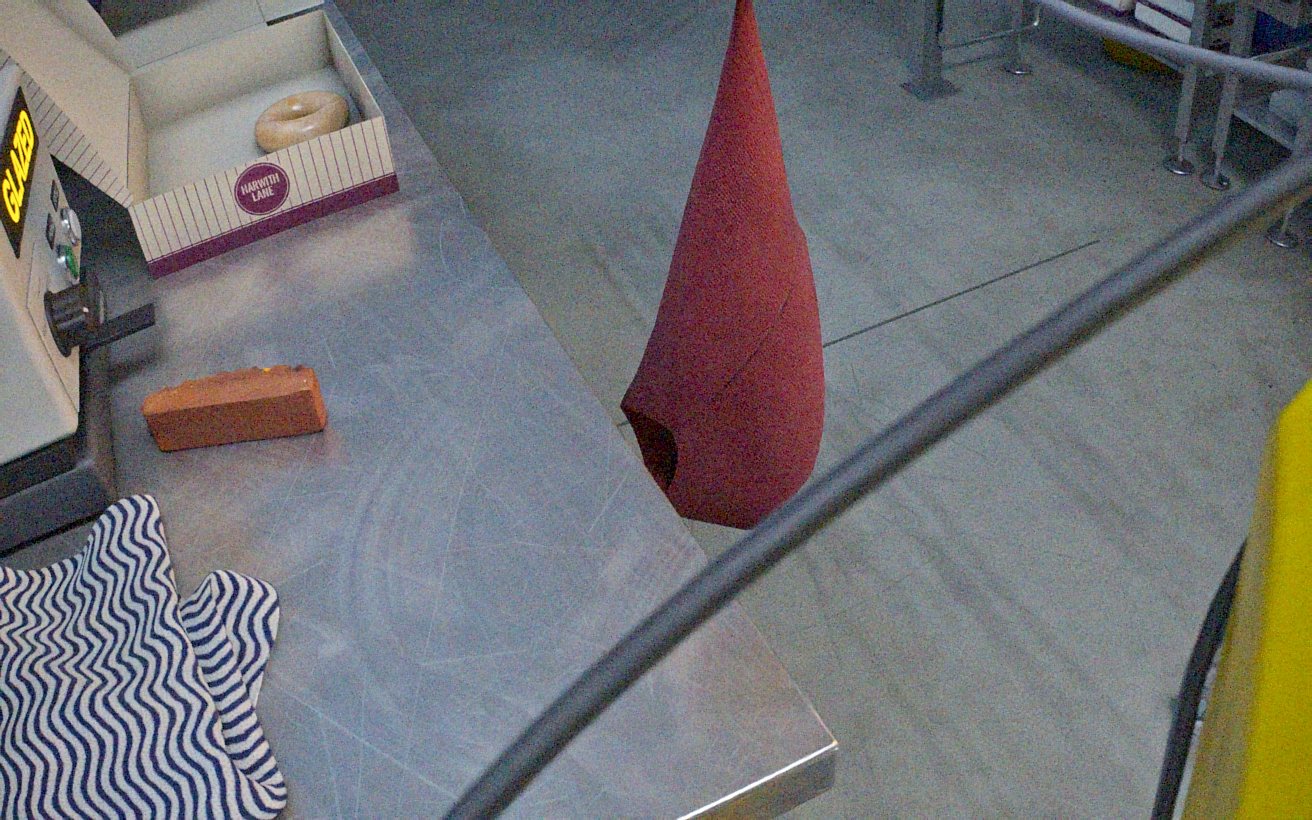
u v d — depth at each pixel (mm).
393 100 945
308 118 862
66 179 915
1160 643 1492
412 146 869
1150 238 2286
